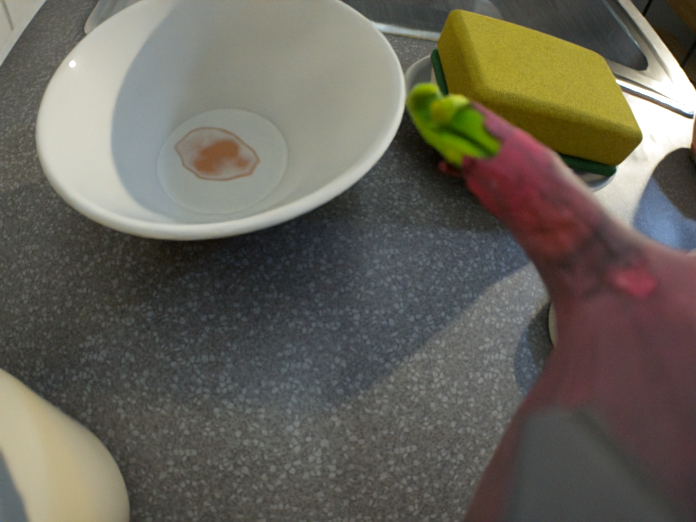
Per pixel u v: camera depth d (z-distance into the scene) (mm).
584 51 170
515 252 181
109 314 144
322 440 139
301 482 132
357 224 175
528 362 161
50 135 106
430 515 132
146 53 145
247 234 166
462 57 153
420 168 191
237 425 137
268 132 172
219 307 153
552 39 168
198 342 146
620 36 327
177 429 133
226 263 160
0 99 177
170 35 147
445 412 149
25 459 55
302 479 133
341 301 161
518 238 51
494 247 180
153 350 142
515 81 146
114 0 216
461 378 155
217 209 155
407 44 229
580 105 149
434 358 157
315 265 165
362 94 141
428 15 243
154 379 138
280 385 145
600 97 155
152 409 134
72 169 108
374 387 149
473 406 151
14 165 162
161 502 121
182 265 157
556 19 427
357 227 174
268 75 167
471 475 140
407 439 143
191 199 155
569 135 156
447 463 141
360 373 151
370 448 140
